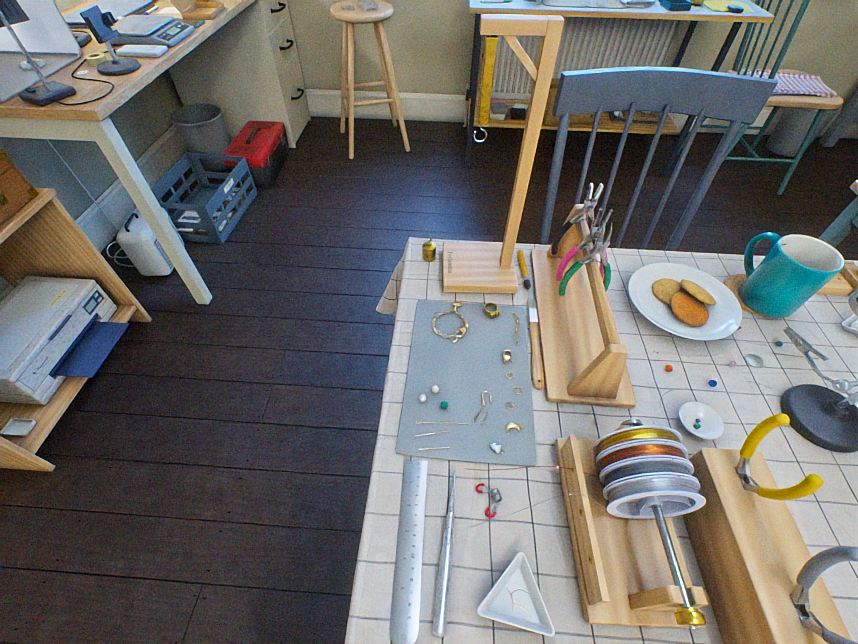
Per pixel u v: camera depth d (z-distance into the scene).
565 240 0.653
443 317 0.605
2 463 1.178
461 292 0.642
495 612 0.378
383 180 2.228
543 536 0.421
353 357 1.481
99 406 1.346
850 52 2.264
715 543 0.382
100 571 1.049
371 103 2.212
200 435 1.286
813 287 0.551
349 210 2.050
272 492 1.178
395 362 0.557
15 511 1.138
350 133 2.276
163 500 1.161
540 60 0.431
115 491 1.175
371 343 1.522
